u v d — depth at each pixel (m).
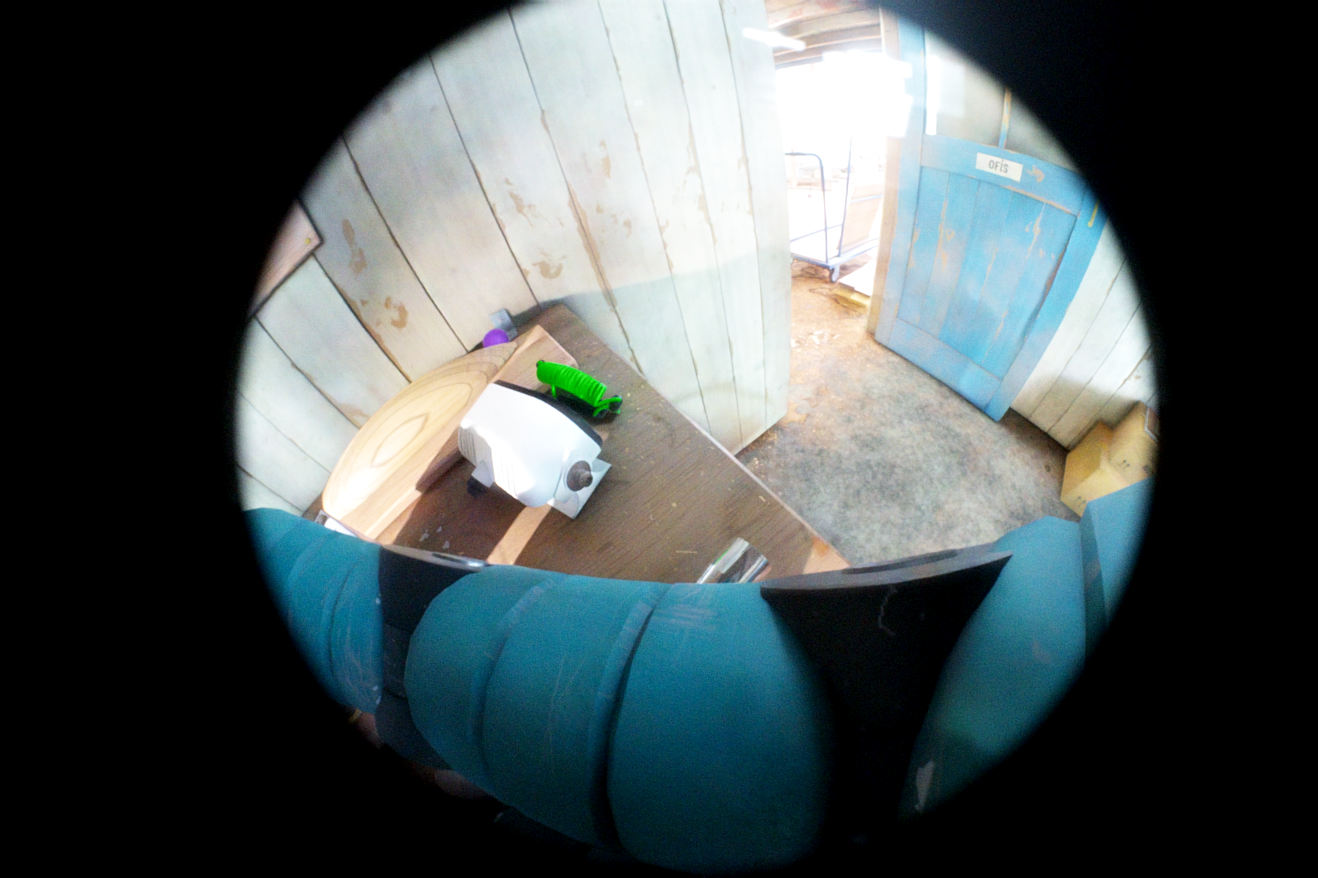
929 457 1.044
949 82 0.476
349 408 0.323
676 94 0.358
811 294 1.962
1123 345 0.442
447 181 0.266
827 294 1.936
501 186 0.322
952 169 0.649
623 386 0.301
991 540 0.767
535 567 0.193
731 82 0.380
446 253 0.329
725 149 0.483
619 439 0.257
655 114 0.370
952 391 1.219
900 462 1.065
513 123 0.267
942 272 0.969
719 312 0.756
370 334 0.307
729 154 0.495
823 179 1.374
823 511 1.020
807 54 1.815
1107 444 0.556
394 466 0.271
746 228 0.643
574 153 0.352
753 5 0.254
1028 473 0.857
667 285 0.620
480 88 0.202
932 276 1.024
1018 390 0.875
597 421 0.276
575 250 0.462
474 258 0.363
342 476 0.235
